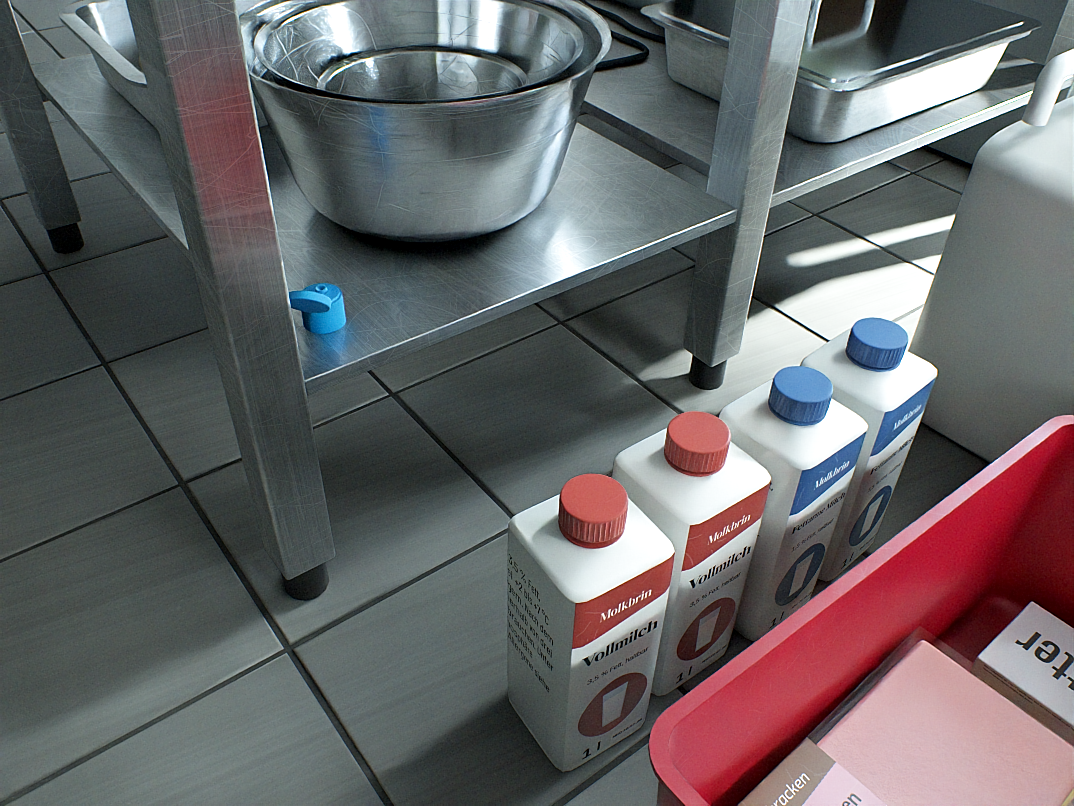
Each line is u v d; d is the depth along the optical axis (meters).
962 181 1.248
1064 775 0.532
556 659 0.523
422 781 0.586
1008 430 0.789
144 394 0.872
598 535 0.488
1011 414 0.780
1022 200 0.701
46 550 0.724
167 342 0.938
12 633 0.665
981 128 1.224
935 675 0.581
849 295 1.028
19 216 1.123
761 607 0.645
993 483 0.566
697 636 0.611
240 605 0.688
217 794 0.577
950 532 0.560
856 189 1.224
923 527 0.532
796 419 0.572
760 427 0.581
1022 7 1.120
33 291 1.000
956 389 0.813
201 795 0.577
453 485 0.788
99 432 0.830
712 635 0.626
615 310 0.995
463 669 0.650
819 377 0.580
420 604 0.692
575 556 0.494
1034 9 1.110
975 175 0.733
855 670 0.578
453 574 0.715
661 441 0.566
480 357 0.930
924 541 0.536
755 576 0.633
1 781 0.581
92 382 0.884
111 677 0.639
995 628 0.683
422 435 0.836
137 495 0.772
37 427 0.833
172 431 0.833
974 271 0.756
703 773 0.491
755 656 0.463
